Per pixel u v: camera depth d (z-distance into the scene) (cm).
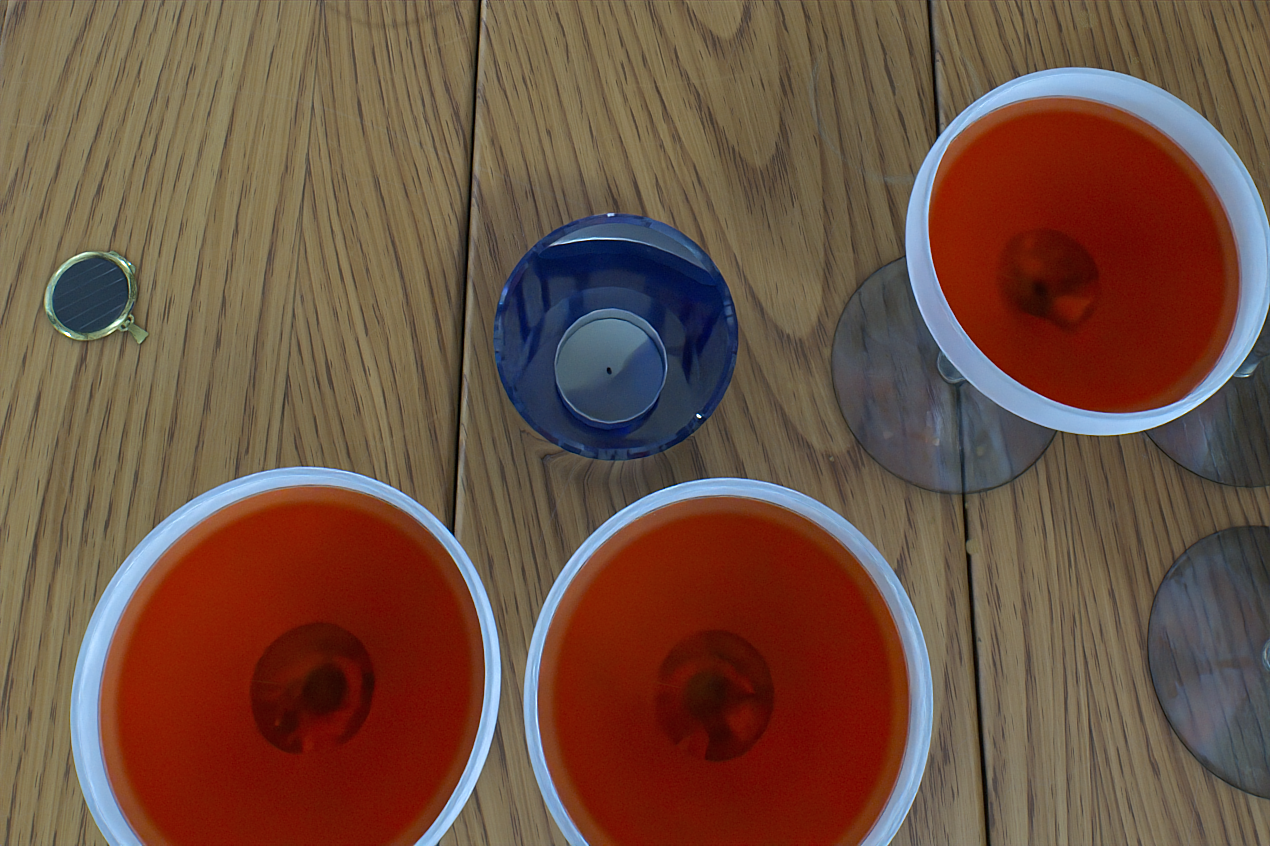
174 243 57.0
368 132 59.2
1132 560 55.3
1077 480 56.2
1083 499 56.0
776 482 55.4
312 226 57.6
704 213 59.0
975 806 51.9
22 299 55.8
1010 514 55.6
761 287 58.1
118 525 53.1
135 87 59.1
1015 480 56.1
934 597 54.3
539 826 50.6
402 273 57.2
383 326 56.4
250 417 54.8
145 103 58.9
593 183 59.1
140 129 58.5
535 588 53.4
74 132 58.3
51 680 51.1
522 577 53.5
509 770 51.2
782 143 60.3
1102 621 54.4
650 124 60.2
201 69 59.6
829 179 59.9
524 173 59.0
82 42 59.6
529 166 59.2
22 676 51.1
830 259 58.7
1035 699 53.3
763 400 56.5
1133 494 56.2
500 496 54.5
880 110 61.2
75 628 51.8
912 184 60.1
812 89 61.3
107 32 59.9
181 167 58.1
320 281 56.8
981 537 55.2
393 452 54.7
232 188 57.9
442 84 60.1
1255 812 52.5
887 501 55.4
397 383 55.7
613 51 61.2
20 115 58.3
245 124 58.9
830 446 56.0
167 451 54.2
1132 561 55.3
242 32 60.3
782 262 58.5
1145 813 52.2
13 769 50.0
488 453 55.0
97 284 55.9
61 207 57.1
